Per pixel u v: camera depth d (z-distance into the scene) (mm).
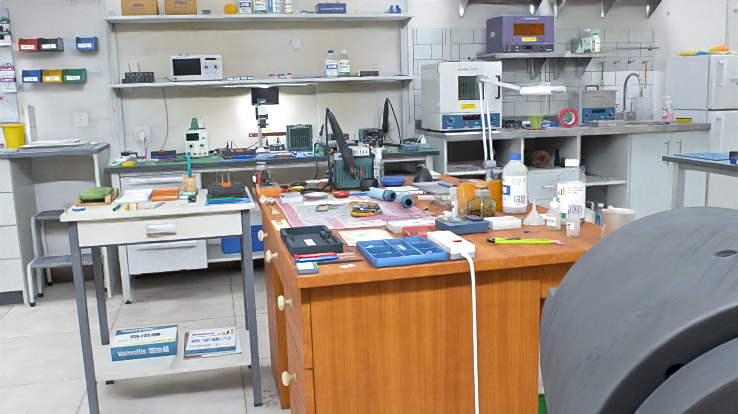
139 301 3698
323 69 4298
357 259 1436
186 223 2239
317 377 1407
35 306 3650
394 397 1457
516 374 1520
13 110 3906
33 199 3957
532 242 1553
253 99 3999
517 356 1513
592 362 90
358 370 1427
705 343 76
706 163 2811
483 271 1458
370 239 1640
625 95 4738
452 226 1657
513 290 1483
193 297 3747
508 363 1511
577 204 1718
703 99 4485
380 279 1373
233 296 3746
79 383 2636
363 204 2090
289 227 1708
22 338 3156
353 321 1406
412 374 1458
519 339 1507
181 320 3364
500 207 1979
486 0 4478
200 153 3890
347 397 1431
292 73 4256
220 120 4199
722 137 4393
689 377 74
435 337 1457
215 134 4205
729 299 77
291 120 4303
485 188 1943
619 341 86
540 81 4661
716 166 2754
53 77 3773
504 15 4213
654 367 78
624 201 4334
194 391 2544
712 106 4411
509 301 1485
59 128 3983
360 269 1372
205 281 4066
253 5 4132
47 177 4011
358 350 1419
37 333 3221
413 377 1460
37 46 3738
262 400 2455
